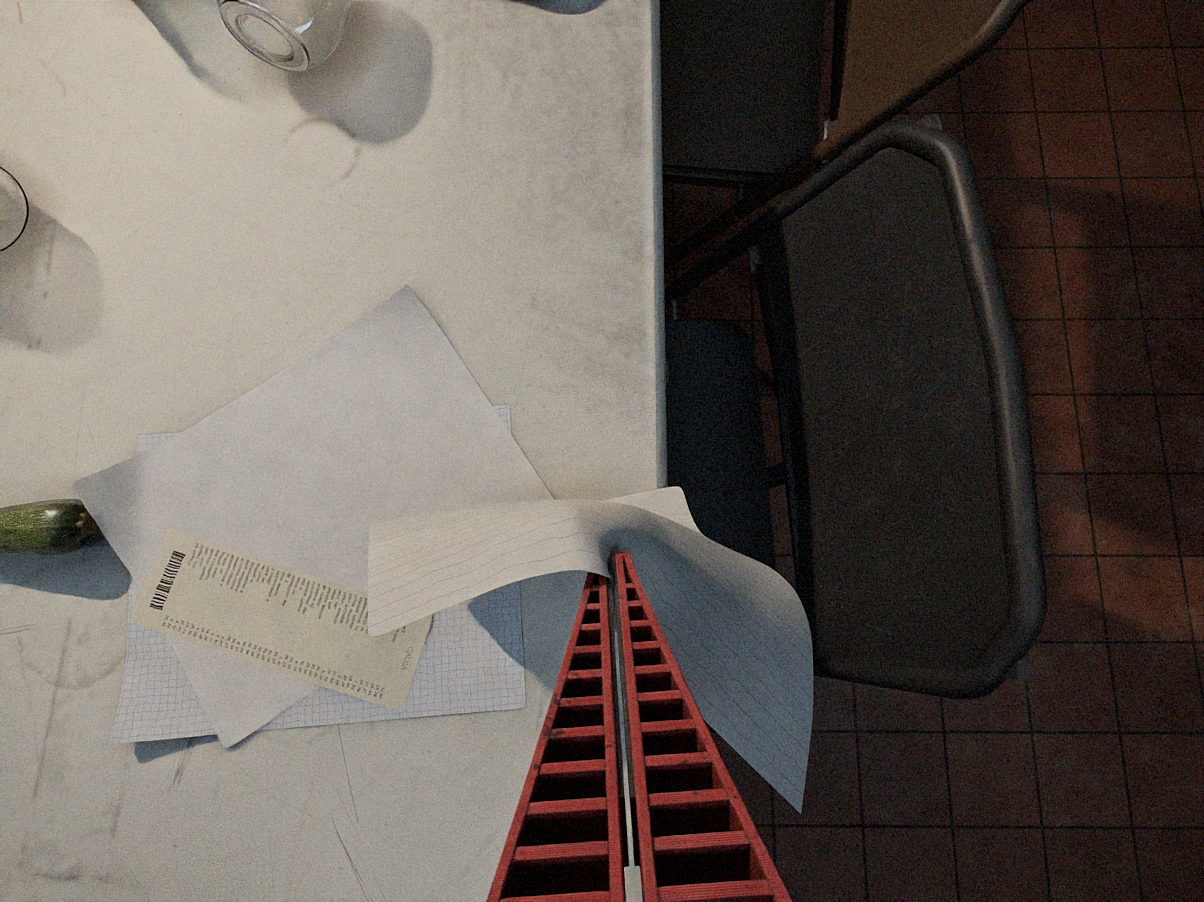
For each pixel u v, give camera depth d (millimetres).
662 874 107
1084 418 1230
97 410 490
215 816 437
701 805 112
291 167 525
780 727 250
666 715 137
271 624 457
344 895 427
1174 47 1373
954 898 1084
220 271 509
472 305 501
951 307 490
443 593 170
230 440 483
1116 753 1121
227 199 520
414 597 172
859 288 567
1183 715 1131
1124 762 1119
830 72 1374
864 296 562
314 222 516
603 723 137
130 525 465
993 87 1362
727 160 832
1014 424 439
